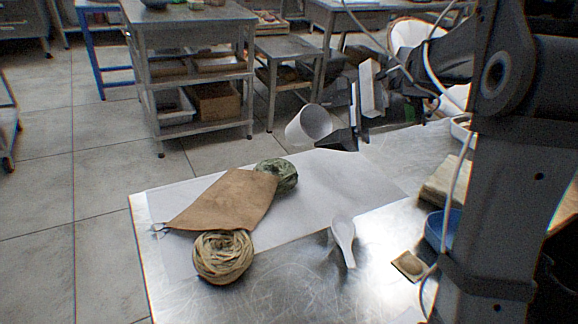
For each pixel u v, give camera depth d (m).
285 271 0.520
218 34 1.862
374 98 0.493
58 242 1.548
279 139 2.429
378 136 0.881
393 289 0.510
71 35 3.865
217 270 0.473
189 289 0.482
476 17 0.311
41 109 2.487
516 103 0.234
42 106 2.523
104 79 2.993
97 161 2.050
